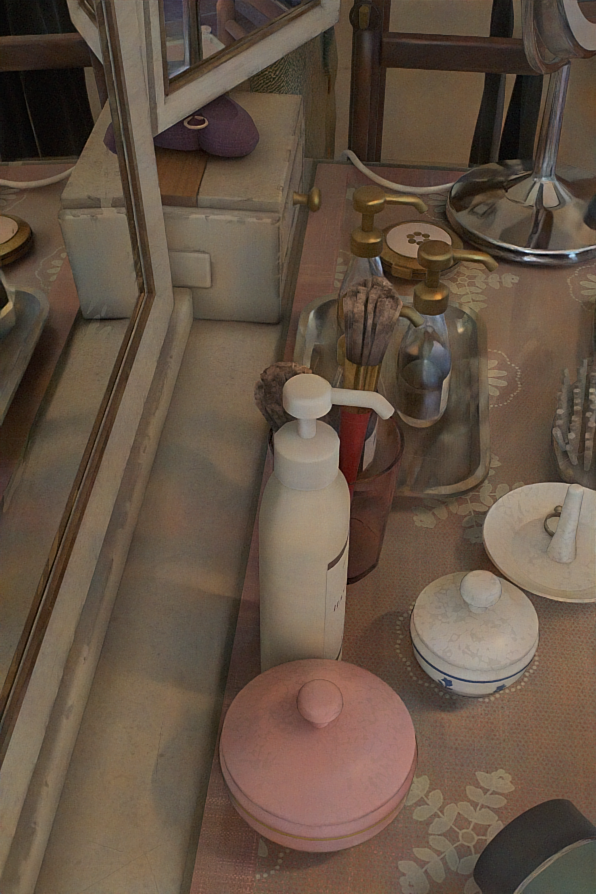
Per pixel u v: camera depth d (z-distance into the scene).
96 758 0.610
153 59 0.760
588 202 0.969
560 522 0.686
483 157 1.332
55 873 0.563
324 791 0.531
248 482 0.763
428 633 0.612
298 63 1.124
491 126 1.297
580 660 0.659
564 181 0.973
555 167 0.961
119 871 0.564
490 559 0.715
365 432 0.668
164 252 0.787
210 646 0.665
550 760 0.612
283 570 0.558
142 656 0.659
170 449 0.785
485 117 1.304
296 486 0.546
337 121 2.014
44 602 0.585
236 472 0.770
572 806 0.527
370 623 0.677
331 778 0.532
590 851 0.499
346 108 1.997
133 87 0.700
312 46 1.242
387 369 0.835
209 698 0.638
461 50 1.112
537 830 0.508
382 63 1.128
